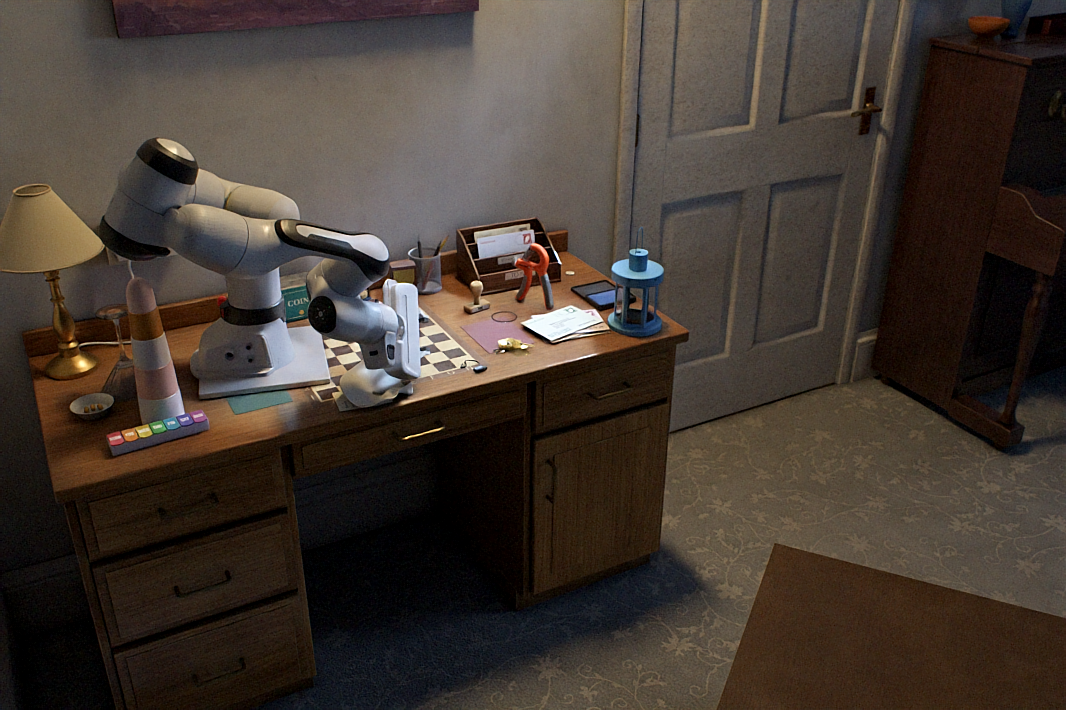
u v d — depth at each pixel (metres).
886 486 3.081
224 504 1.956
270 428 1.955
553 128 2.638
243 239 1.730
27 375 2.245
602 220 2.840
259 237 1.756
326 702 2.301
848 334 3.560
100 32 2.033
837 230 3.331
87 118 2.087
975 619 1.918
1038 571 2.727
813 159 3.142
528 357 2.228
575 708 2.290
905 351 3.499
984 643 1.861
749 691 1.753
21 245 1.952
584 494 2.430
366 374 2.106
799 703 1.729
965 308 3.232
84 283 2.222
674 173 2.898
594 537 2.511
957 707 1.723
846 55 3.035
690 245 3.047
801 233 3.258
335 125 2.350
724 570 2.724
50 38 1.994
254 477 1.964
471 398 2.145
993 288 3.276
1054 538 2.857
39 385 2.103
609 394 2.285
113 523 1.858
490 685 2.350
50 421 1.974
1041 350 3.581
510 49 2.485
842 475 3.133
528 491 2.364
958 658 1.826
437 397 2.079
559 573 2.507
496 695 2.323
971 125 3.065
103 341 2.276
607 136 2.731
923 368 3.443
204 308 2.359
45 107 2.041
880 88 3.155
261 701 2.287
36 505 2.380
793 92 2.995
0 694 2.068
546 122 2.620
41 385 2.103
